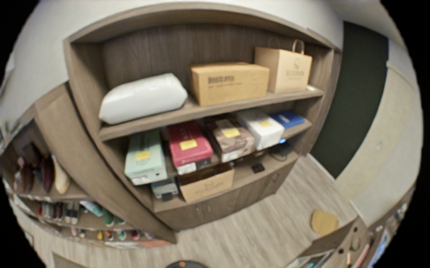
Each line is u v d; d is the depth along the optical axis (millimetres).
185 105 550
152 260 958
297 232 1148
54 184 321
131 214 578
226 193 967
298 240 1045
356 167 1105
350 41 798
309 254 644
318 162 2006
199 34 574
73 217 473
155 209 821
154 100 448
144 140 691
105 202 392
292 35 628
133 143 670
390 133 471
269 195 1613
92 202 573
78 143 330
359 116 1063
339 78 1271
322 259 391
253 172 1087
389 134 490
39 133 374
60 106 238
